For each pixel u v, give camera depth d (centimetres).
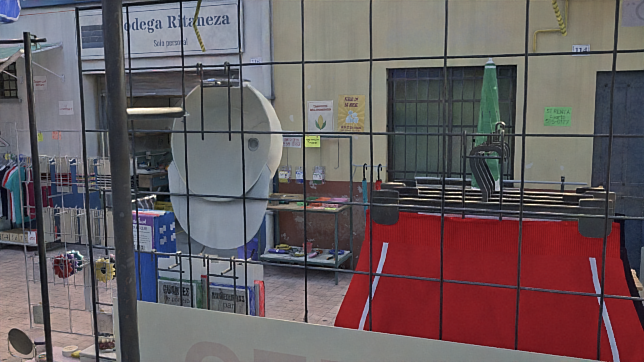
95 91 804.8
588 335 80.0
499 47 580.3
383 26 618.3
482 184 82.3
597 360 74.9
